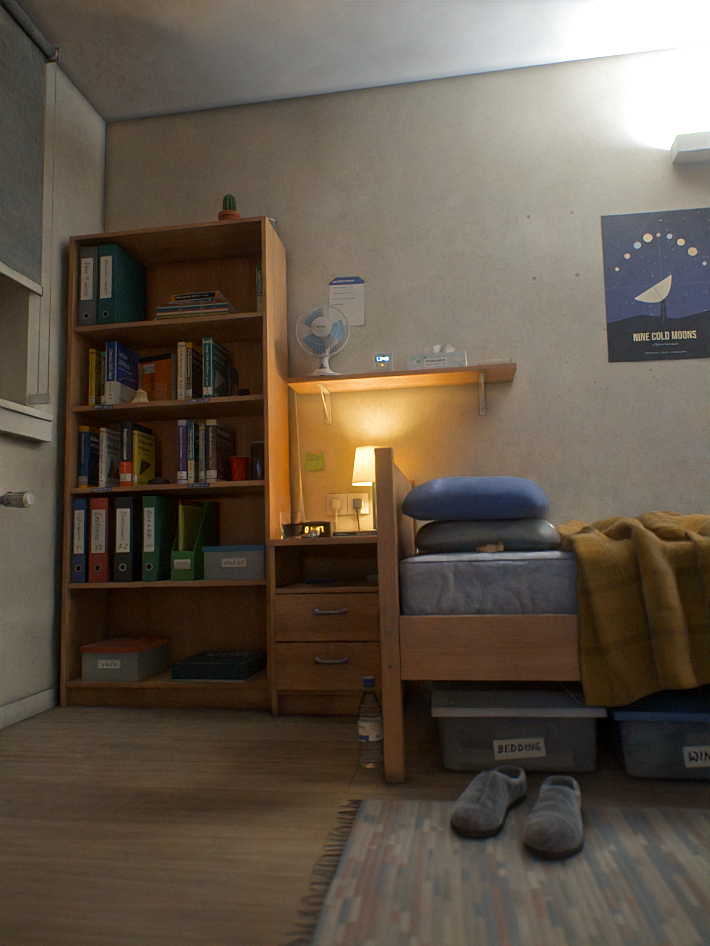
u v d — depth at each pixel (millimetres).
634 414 2495
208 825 1341
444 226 2690
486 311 2625
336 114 2817
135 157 2946
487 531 1758
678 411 2472
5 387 2359
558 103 2671
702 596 1494
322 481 2654
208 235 2578
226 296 2774
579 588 1537
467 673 1551
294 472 2676
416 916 987
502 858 1160
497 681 1880
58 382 2539
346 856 1184
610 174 2607
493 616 1556
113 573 2484
